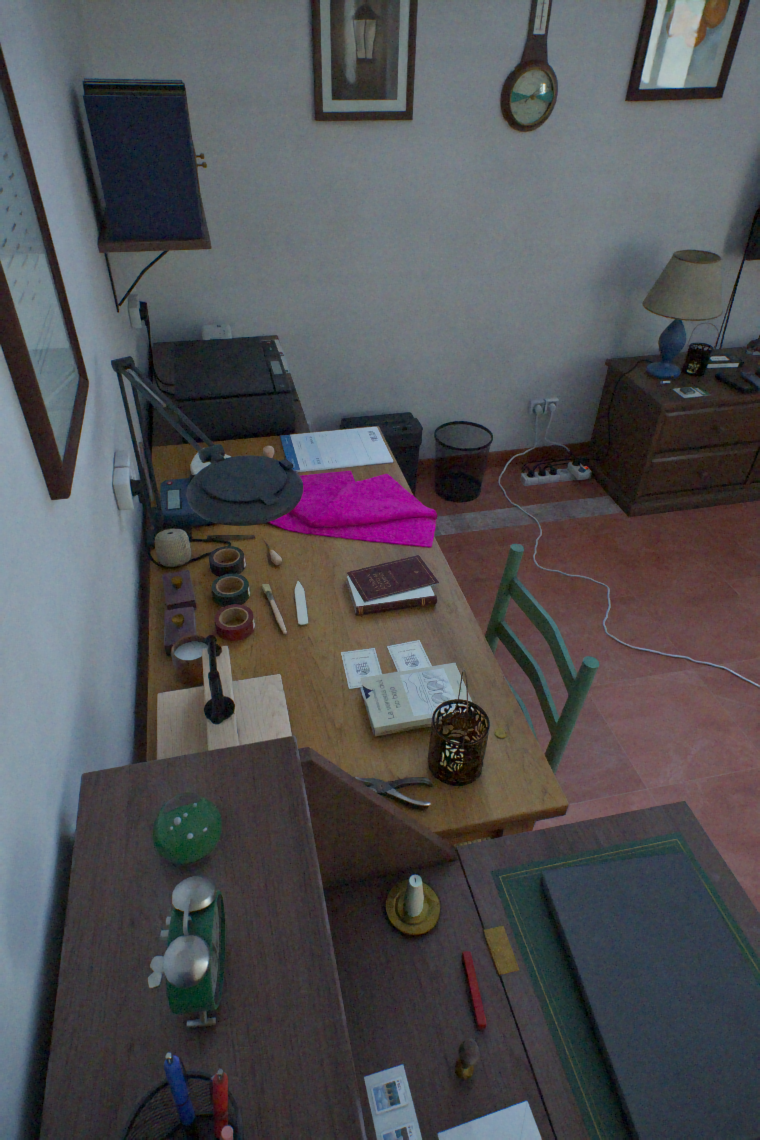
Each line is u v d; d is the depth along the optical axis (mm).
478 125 2605
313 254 2741
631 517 3195
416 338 3042
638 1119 841
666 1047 897
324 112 2456
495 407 3341
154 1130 546
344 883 1070
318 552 1704
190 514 1749
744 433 3071
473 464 3134
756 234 2972
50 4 1591
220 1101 495
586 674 1217
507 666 2469
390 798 1182
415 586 1578
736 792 2098
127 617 1429
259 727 1165
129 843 762
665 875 1068
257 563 1667
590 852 1120
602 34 2527
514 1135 846
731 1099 860
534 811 1174
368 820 981
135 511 1767
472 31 2432
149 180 1725
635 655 2523
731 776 2140
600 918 1016
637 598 2763
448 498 3266
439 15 2385
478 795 1193
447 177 2685
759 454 3164
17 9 1212
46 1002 686
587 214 2891
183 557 1629
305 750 881
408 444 3057
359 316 2928
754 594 2795
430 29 2402
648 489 3143
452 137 2609
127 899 716
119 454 1546
